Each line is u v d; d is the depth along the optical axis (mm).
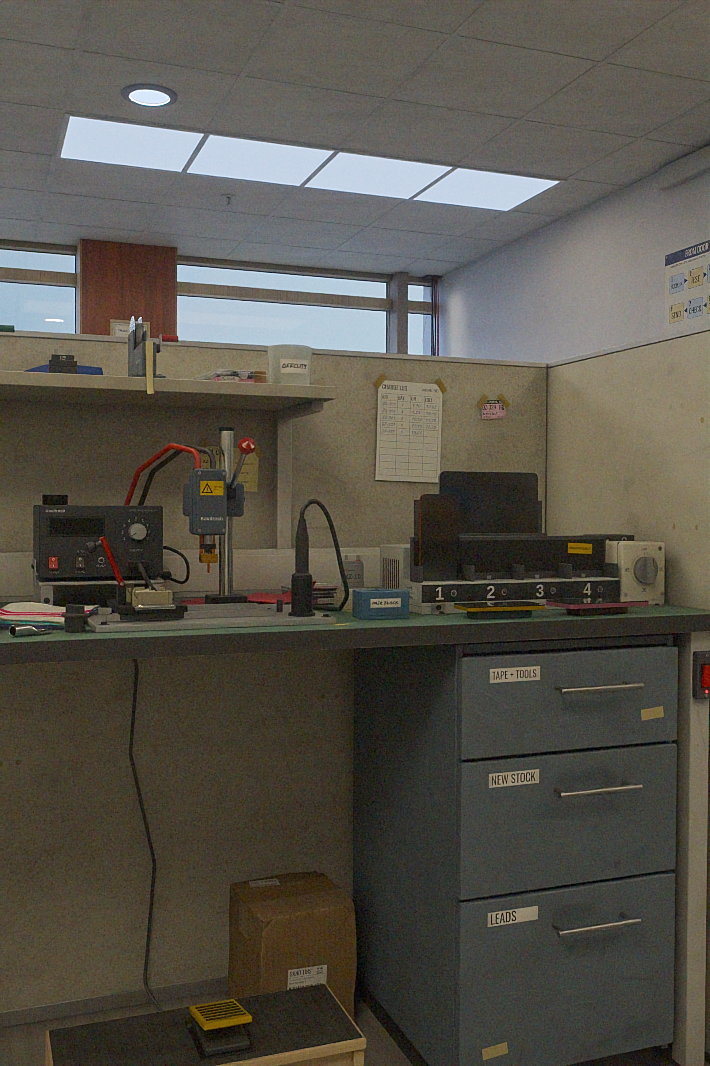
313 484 2109
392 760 1848
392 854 1849
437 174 5012
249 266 6874
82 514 1682
